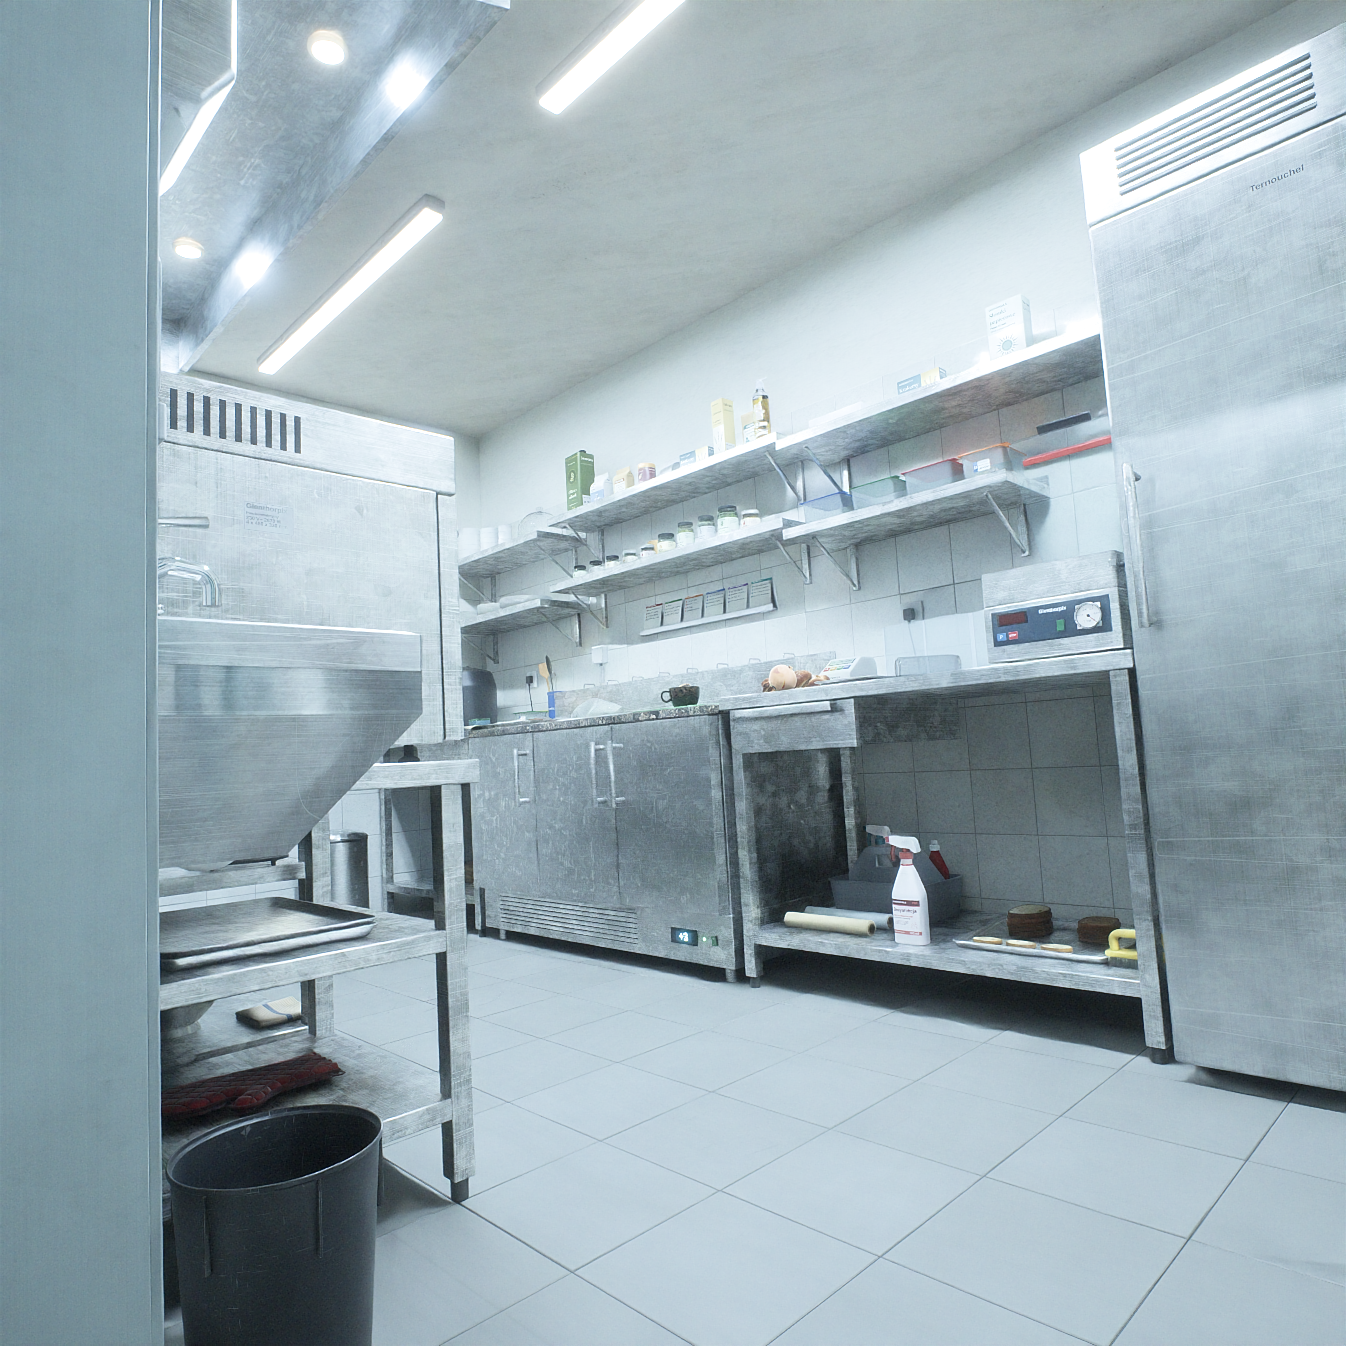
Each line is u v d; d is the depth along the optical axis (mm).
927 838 2975
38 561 724
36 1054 689
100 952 725
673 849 2837
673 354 3919
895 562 3089
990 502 2614
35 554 723
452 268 3316
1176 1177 1395
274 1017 1941
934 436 2993
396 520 1486
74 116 776
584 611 4300
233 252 2793
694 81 2456
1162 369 1821
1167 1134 1546
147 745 773
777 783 2941
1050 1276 1158
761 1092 1852
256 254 2643
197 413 1283
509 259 3279
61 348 751
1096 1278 1148
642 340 3978
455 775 1499
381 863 4382
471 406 4599
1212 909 1732
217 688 920
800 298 3420
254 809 963
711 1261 1240
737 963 2719
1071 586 2120
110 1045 723
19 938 689
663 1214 1377
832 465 3290
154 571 791
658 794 2893
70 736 727
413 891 4121
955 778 2908
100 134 789
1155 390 1830
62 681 727
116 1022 728
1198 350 1773
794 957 3049
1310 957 1616
